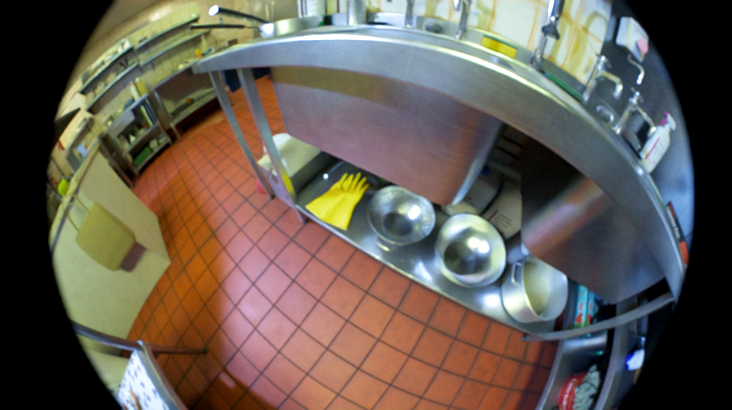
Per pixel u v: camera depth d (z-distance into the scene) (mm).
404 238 745
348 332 673
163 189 1093
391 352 622
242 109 1931
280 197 1040
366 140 350
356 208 829
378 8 524
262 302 715
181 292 643
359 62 176
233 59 273
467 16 361
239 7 2247
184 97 1595
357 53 168
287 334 641
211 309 638
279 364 547
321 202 832
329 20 631
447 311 730
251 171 1230
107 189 336
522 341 576
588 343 280
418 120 259
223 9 198
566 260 234
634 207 63
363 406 459
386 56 157
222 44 2664
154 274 606
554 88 187
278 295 747
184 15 792
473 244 714
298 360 573
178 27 844
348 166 990
